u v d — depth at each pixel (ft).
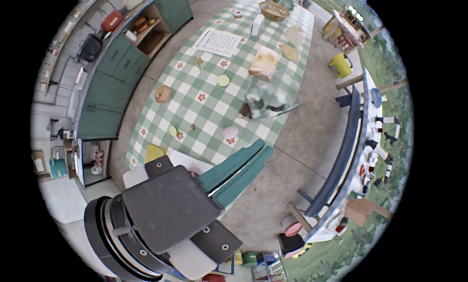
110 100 3.260
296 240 3.021
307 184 4.037
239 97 1.870
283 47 1.814
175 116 1.936
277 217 4.093
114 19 1.306
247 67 1.870
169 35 4.223
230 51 1.890
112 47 1.983
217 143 1.880
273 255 3.583
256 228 4.146
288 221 3.651
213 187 0.254
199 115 1.908
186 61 1.948
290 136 4.162
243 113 1.860
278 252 3.837
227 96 1.883
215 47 1.911
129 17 1.680
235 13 1.775
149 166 0.212
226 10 1.928
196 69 1.929
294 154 4.133
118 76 3.084
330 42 3.940
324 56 4.022
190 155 1.906
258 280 1.906
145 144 1.973
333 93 3.991
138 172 0.188
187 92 1.930
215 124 1.888
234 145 1.862
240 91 1.871
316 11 3.939
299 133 4.134
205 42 1.928
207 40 1.927
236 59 1.885
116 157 4.721
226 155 1.867
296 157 4.123
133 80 4.033
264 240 4.077
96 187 3.163
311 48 4.094
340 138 3.922
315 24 4.018
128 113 4.676
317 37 4.038
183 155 1.851
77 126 1.783
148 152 1.873
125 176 0.168
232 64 1.888
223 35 1.907
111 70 2.576
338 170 2.586
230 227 4.234
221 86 1.893
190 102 1.922
